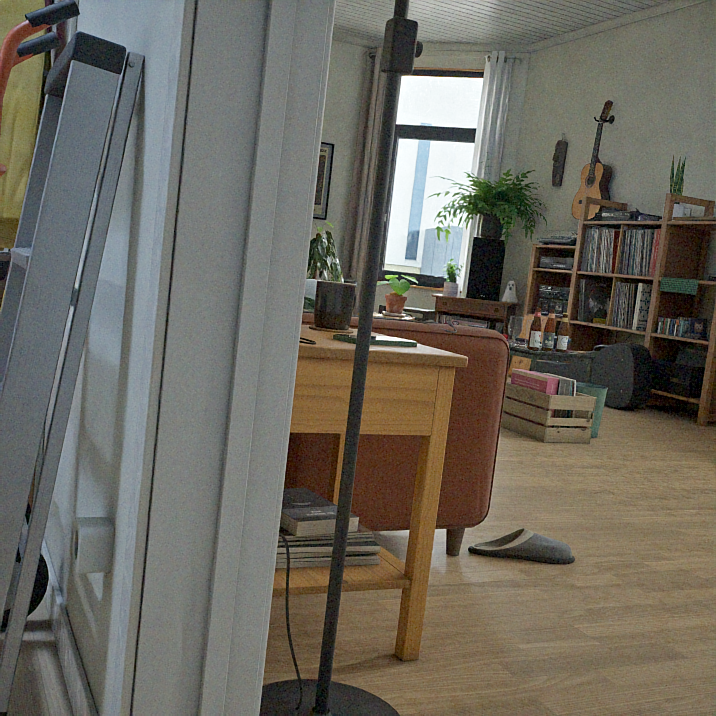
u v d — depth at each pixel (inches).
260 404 40.36
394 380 60.45
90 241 46.55
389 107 49.42
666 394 222.15
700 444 182.53
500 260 299.93
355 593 76.42
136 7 49.63
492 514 107.93
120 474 45.66
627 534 105.86
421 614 64.16
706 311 233.50
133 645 39.53
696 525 114.10
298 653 63.41
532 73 310.71
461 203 291.50
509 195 298.86
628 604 81.53
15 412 45.93
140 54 46.32
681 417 223.35
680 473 148.35
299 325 40.90
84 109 45.32
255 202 38.44
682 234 229.33
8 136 74.07
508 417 173.32
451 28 301.99
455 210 301.38
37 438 46.58
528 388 168.82
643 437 183.15
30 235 57.13
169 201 37.48
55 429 47.10
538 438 164.31
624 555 97.01
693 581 90.60
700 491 135.61
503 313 296.53
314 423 58.31
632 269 237.59
